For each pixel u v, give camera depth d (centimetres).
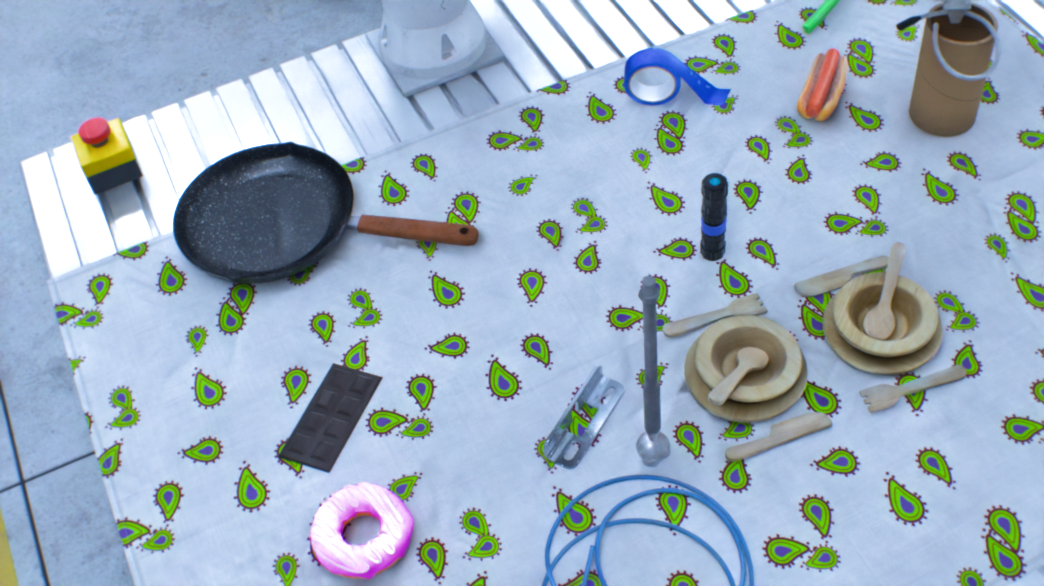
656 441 123.9
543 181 154.7
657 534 122.9
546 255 147.0
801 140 156.0
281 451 131.9
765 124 158.3
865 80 162.2
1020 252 142.0
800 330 137.4
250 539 125.9
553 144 158.8
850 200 149.0
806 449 127.7
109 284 149.4
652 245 146.8
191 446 133.6
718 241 141.8
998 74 161.2
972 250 142.7
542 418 132.6
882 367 131.9
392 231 147.2
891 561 119.1
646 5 175.4
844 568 119.0
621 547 122.3
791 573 119.1
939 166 151.5
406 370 137.9
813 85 158.9
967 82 147.5
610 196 152.3
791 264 143.4
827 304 137.9
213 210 154.7
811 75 159.1
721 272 143.4
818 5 172.6
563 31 173.3
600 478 127.4
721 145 156.5
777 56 166.4
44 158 164.9
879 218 146.9
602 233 148.6
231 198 155.9
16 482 225.7
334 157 160.5
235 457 132.3
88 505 221.4
